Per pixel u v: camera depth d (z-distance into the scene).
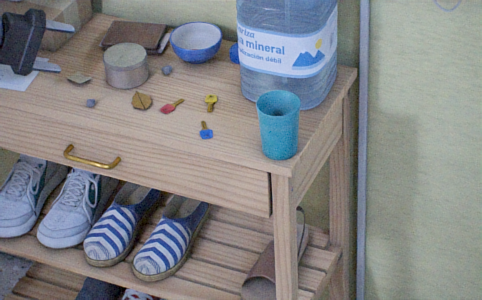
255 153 2.180
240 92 2.322
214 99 2.302
